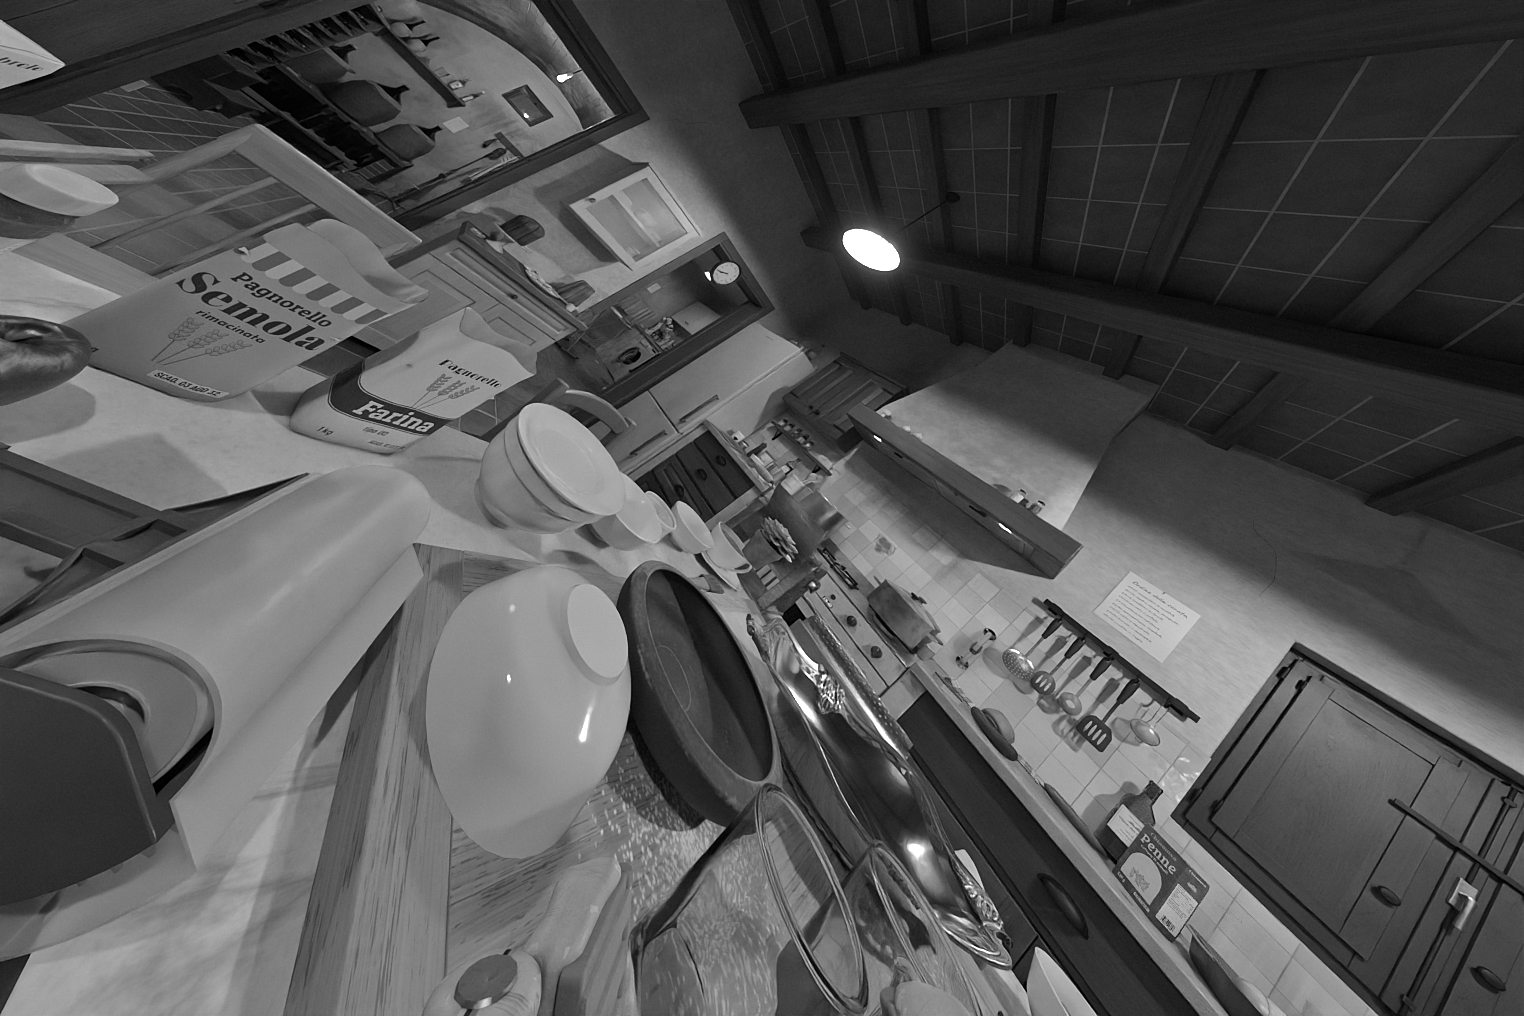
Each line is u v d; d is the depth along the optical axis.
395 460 0.381
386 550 0.219
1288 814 1.228
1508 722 1.183
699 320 6.570
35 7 1.169
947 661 1.699
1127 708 1.440
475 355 0.363
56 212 0.232
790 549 0.761
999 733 1.244
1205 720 1.368
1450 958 1.015
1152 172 1.340
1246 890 1.131
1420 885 1.092
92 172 0.515
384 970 0.149
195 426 0.271
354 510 0.217
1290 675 1.426
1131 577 1.706
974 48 1.280
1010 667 1.582
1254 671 1.411
